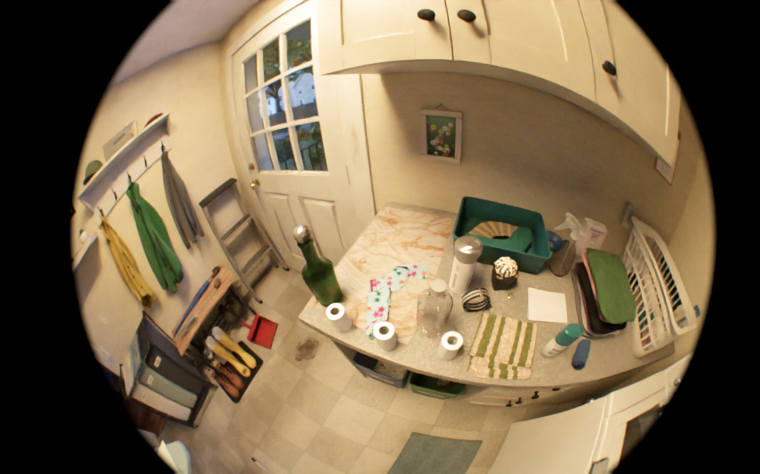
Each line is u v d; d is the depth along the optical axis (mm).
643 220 345
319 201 1149
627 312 224
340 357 1231
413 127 694
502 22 162
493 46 212
